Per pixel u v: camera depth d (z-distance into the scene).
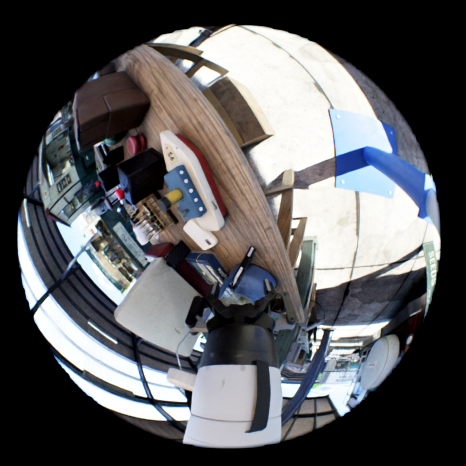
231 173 0.197
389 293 0.670
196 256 0.409
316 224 0.913
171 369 0.080
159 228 0.491
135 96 0.105
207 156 0.193
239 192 0.215
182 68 0.372
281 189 0.660
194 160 0.175
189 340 0.406
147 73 0.071
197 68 0.289
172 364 5.133
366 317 1.155
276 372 0.060
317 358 1.626
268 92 0.441
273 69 0.280
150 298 0.347
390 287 0.639
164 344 0.321
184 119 0.155
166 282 0.411
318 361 1.544
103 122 0.089
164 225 0.455
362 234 0.696
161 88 0.110
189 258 0.421
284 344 0.514
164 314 0.368
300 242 0.633
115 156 0.267
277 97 0.446
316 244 1.003
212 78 0.450
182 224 0.380
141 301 0.318
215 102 0.445
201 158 0.190
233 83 0.331
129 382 1.582
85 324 2.213
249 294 0.309
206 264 0.377
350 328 1.625
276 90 0.408
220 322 0.136
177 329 0.385
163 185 0.275
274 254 0.272
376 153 0.243
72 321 1.486
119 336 3.878
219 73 0.383
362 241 0.724
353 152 0.425
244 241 0.292
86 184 2.166
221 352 0.077
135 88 0.097
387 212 0.450
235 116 0.477
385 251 0.585
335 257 0.983
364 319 1.212
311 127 0.494
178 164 0.182
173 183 0.185
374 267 0.737
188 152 0.168
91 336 1.970
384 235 0.544
